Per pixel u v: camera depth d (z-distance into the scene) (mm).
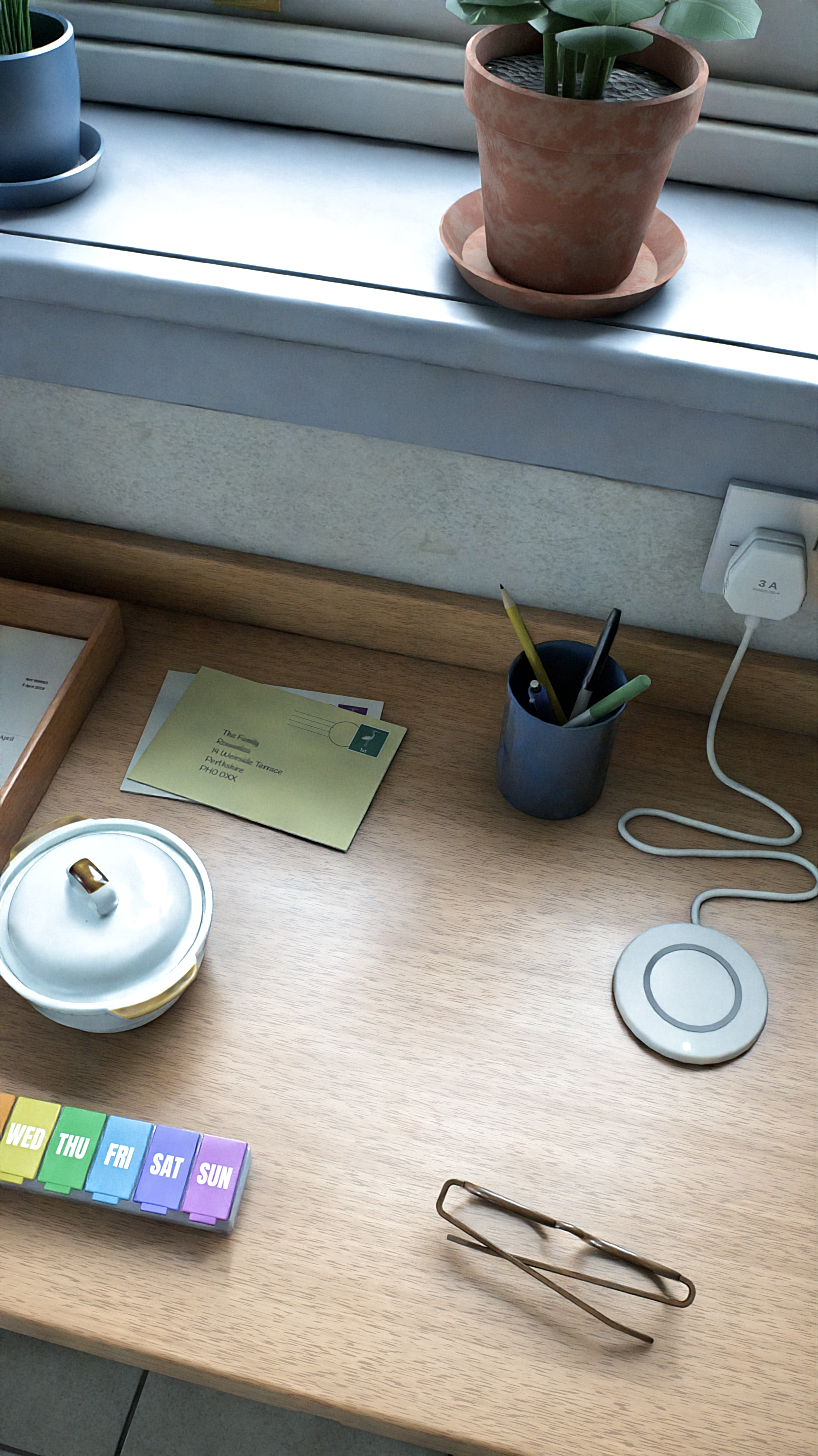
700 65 628
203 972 726
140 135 821
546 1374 587
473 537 826
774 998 728
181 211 750
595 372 672
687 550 792
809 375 654
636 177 631
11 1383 1246
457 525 822
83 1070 682
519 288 661
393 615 875
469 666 896
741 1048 696
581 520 794
